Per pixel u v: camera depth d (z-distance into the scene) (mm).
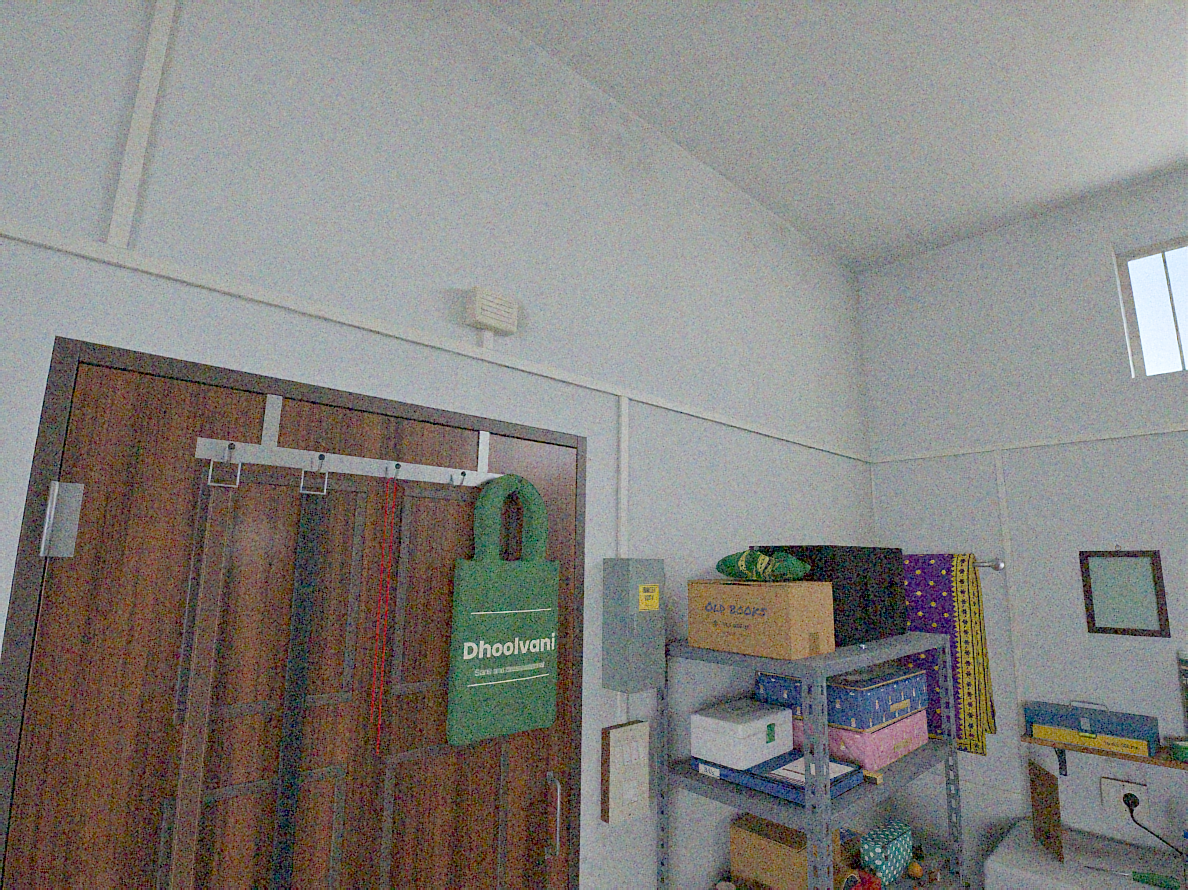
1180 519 1829
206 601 882
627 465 1541
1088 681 1943
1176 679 1784
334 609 1027
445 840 1105
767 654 1319
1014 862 1679
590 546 1438
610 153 1669
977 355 2328
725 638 1403
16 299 791
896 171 2001
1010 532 2169
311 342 1056
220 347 957
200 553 900
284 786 919
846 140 1858
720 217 2012
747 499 1910
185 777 836
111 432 848
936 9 1392
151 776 827
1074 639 1987
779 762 1414
